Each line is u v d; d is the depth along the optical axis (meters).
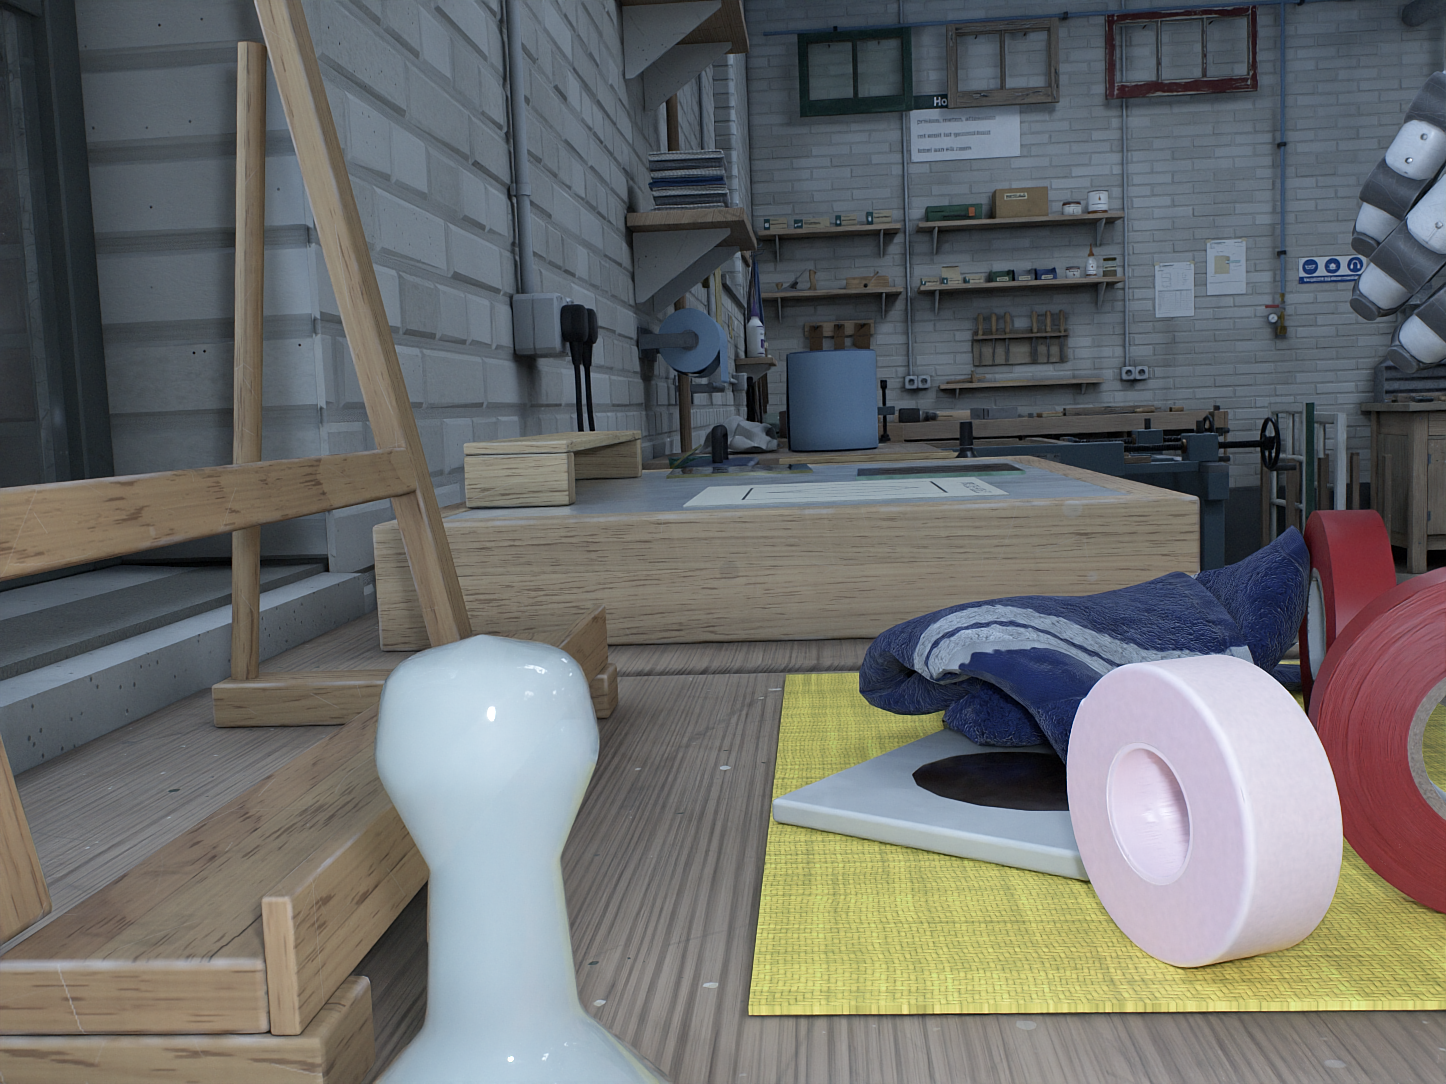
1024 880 0.376
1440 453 7.075
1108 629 0.484
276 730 0.613
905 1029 0.296
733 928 0.357
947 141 7.683
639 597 0.794
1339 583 0.457
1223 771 0.291
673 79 2.906
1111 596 0.520
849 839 0.418
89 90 0.959
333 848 0.284
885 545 0.780
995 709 0.474
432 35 1.292
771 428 2.922
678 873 0.401
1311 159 7.553
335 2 1.032
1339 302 7.622
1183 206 7.631
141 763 0.562
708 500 0.896
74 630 0.696
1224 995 0.300
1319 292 7.625
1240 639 0.484
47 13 0.918
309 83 0.593
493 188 1.524
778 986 0.314
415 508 0.607
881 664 0.520
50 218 0.931
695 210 2.541
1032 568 0.775
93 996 0.261
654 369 2.933
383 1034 0.304
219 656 0.745
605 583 0.794
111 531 0.345
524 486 0.914
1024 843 0.383
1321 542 0.480
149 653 0.668
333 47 1.018
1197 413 7.089
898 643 0.490
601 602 0.796
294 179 0.955
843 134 7.724
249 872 0.309
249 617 0.626
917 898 0.366
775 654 0.750
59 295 0.936
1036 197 7.483
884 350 7.830
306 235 0.958
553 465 0.911
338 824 0.343
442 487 1.279
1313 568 0.498
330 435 0.984
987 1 7.594
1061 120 7.632
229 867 0.313
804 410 2.755
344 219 0.597
